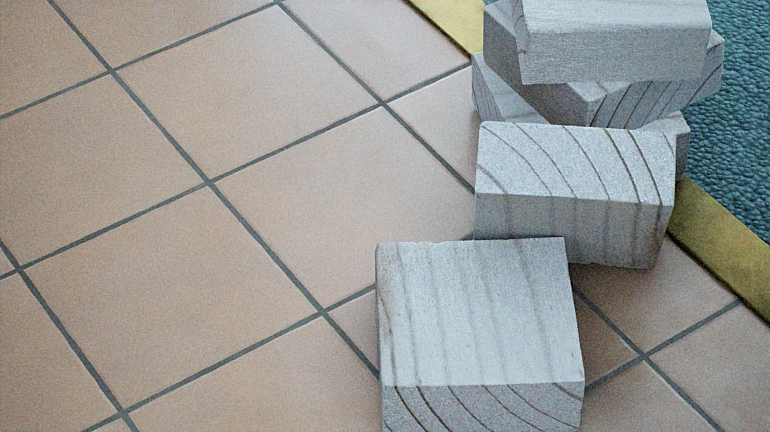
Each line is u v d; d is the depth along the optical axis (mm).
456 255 790
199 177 879
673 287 822
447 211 860
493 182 755
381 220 856
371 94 925
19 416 768
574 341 752
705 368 786
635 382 780
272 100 922
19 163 887
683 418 765
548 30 796
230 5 981
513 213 775
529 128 762
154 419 766
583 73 816
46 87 931
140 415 768
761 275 824
